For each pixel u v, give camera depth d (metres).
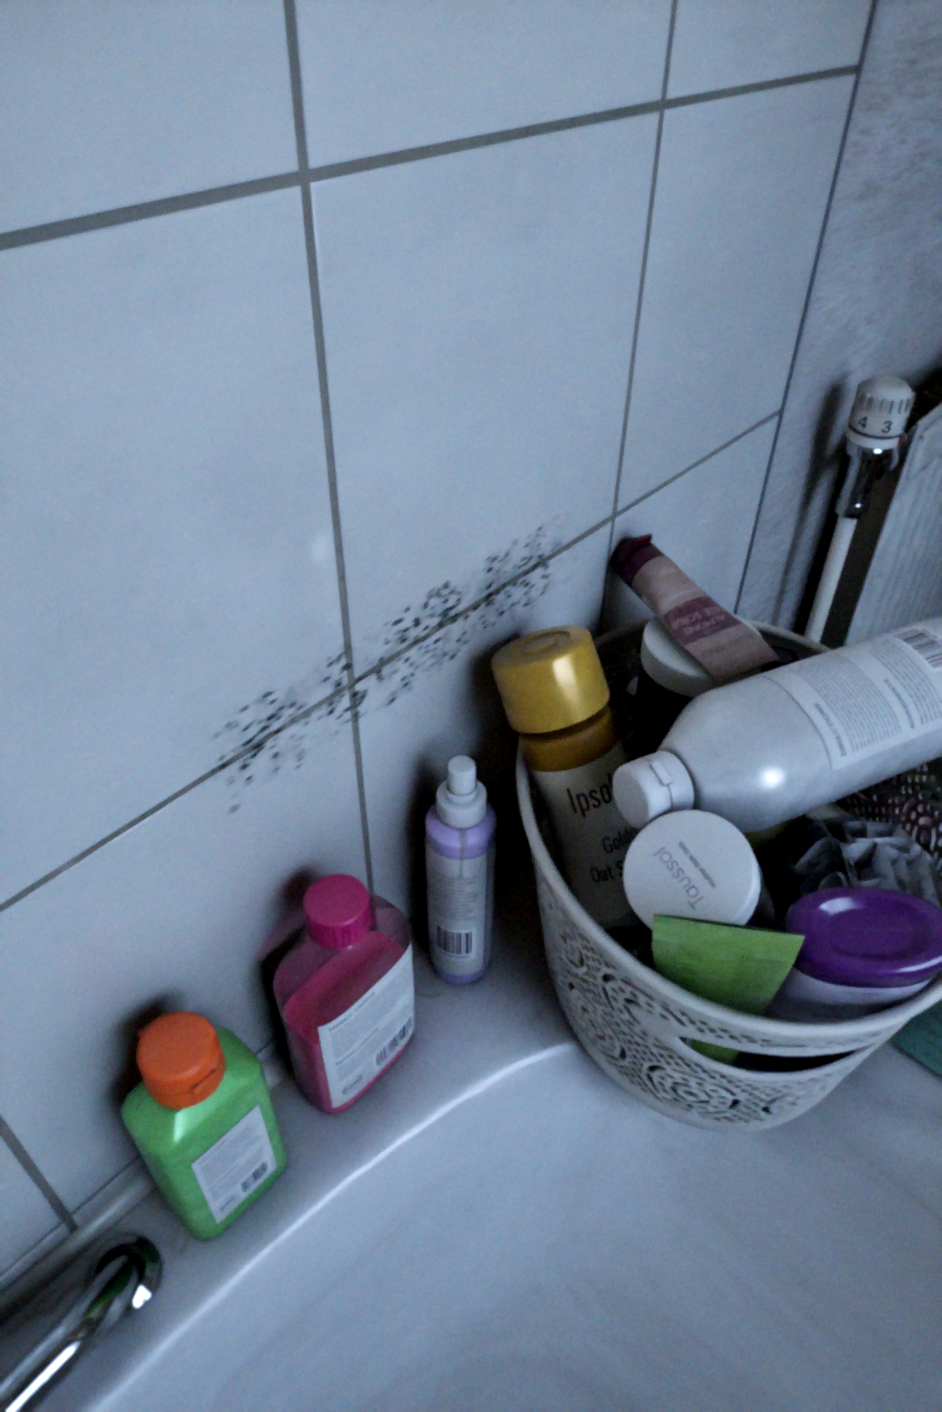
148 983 0.406
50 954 0.354
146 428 0.286
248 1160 0.436
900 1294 0.496
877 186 0.631
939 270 0.806
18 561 0.273
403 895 0.549
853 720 0.434
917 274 0.768
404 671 0.448
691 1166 0.551
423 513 0.406
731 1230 0.543
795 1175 0.526
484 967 0.557
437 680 0.473
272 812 0.419
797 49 0.465
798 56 0.469
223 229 0.275
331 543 0.371
